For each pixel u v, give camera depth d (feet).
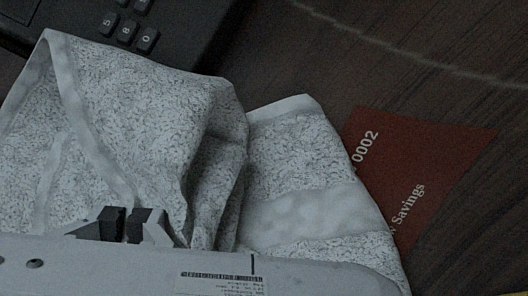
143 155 0.666
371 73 0.745
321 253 0.712
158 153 0.644
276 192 0.748
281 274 0.470
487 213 0.675
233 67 0.831
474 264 0.673
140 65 0.670
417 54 0.726
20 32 0.888
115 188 0.719
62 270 0.507
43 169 0.827
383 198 0.719
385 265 0.649
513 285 0.658
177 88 0.645
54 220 0.823
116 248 0.535
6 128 0.886
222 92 0.668
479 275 0.670
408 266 0.701
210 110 0.644
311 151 0.724
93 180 0.795
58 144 0.833
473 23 0.709
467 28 0.711
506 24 0.698
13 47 0.976
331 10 0.777
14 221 0.869
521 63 0.687
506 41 0.695
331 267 0.473
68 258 0.526
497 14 0.703
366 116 0.739
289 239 0.736
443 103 0.707
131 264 0.506
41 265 0.517
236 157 0.696
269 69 0.806
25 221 0.866
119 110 0.675
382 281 0.442
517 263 0.660
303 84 0.782
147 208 0.679
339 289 0.442
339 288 0.444
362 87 0.748
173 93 0.643
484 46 0.701
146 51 0.815
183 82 0.653
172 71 0.675
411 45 0.730
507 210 0.669
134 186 0.722
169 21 0.812
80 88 0.686
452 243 0.684
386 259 0.653
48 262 0.522
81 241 0.557
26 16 0.884
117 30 0.849
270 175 0.758
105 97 0.677
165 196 0.660
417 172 0.706
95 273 0.498
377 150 0.728
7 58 1.034
